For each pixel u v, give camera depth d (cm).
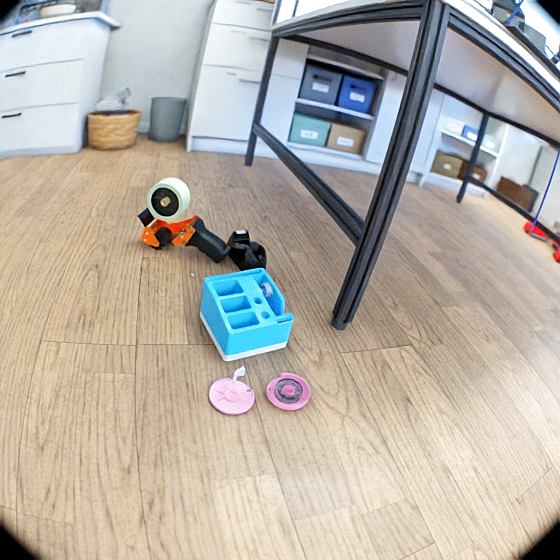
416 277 101.2
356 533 35.5
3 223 78.7
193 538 31.6
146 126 192.2
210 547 31.0
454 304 92.5
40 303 58.5
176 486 37.7
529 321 94.1
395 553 32.5
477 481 43.3
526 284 120.7
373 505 39.8
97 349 54.0
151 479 37.5
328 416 53.4
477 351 75.3
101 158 138.9
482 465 46.4
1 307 53.6
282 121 167.2
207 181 132.9
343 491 41.6
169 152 160.4
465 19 39.0
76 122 131.9
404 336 75.4
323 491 41.3
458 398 60.8
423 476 44.6
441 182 238.1
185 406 49.5
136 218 96.3
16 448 32.6
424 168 204.0
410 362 68.2
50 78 113.4
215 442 45.4
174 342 60.4
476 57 63.4
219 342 59.9
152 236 82.1
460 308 91.3
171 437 44.2
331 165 196.2
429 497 41.0
